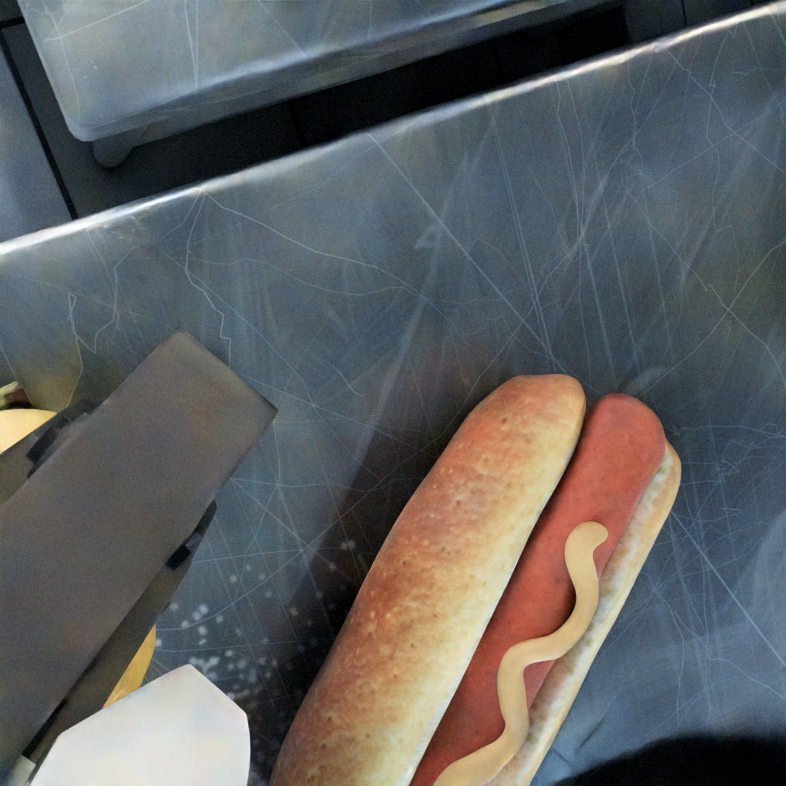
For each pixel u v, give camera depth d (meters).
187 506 0.067
